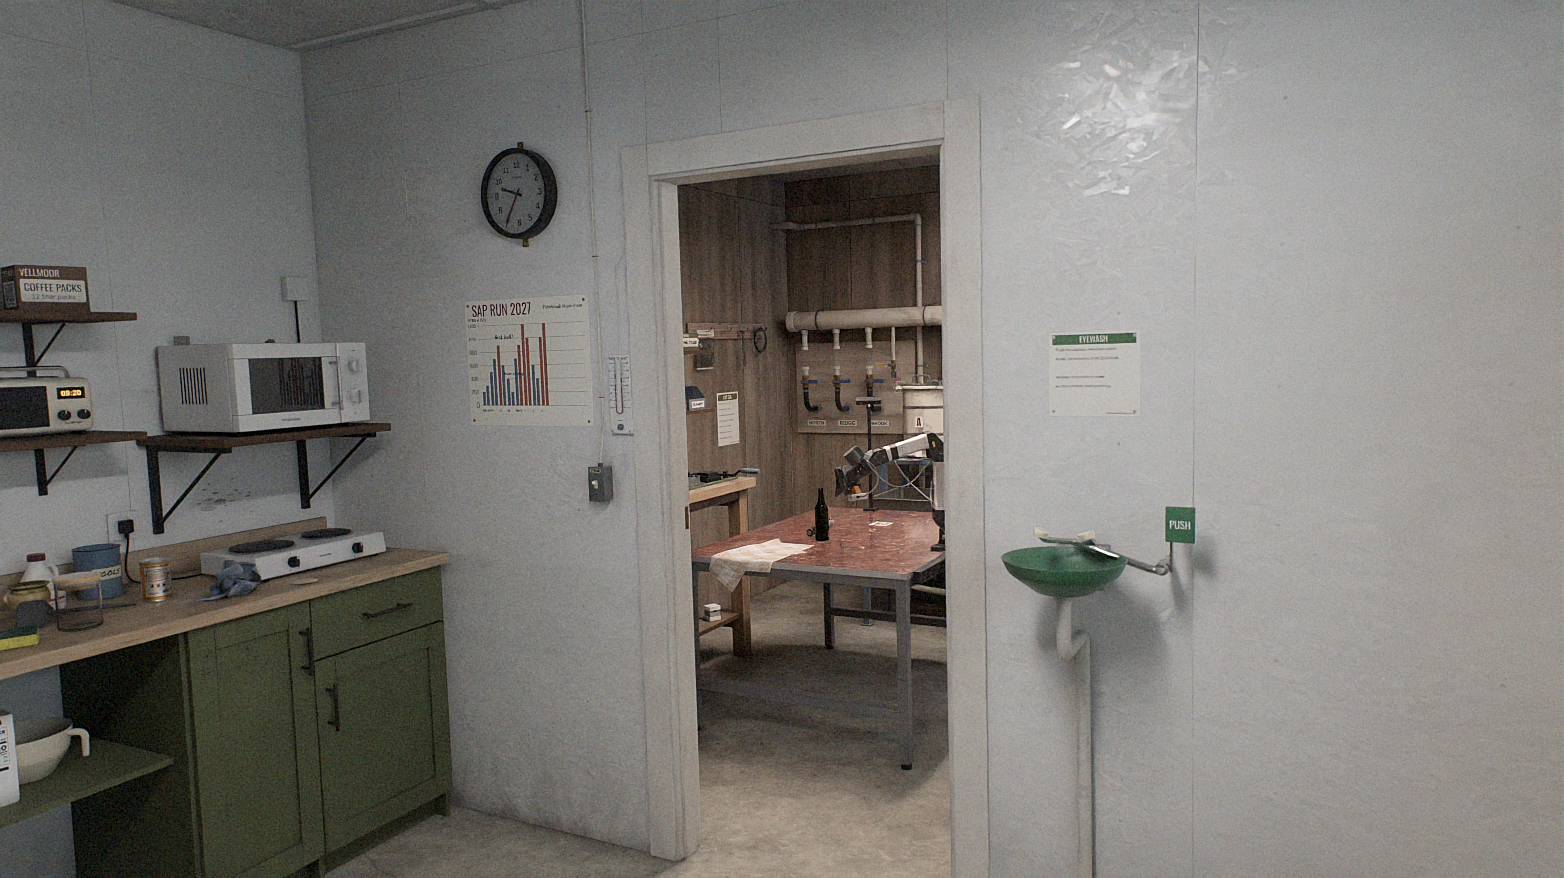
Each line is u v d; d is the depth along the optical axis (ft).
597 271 10.259
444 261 11.202
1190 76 7.587
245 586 9.581
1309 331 7.379
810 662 16.796
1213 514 7.789
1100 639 8.270
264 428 10.185
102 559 9.596
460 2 10.359
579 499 10.637
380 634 10.678
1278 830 7.790
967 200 8.402
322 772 10.112
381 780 10.764
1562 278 6.695
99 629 8.543
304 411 10.568
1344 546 7.404
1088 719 8.248
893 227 21.092
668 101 9.689
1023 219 8.245
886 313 20.596
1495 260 6.846
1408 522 7.209
